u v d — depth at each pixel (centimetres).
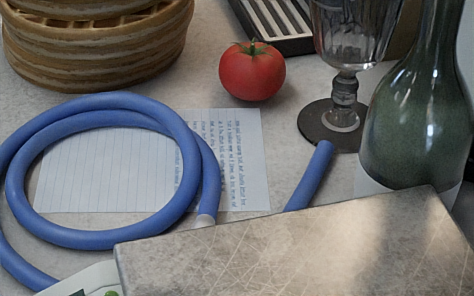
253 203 61.3
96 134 67.2
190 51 77.1
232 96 71.7
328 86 73.3
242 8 79.2
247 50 69.5
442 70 49.3
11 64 73.3
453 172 52.4
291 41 75.2
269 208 61.0
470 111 51.2
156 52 71.1
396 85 50.8
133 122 67.3
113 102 67.0
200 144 64.3
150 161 64.7
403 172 52.1
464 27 59.2
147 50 69.2
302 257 45.1
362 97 72.1
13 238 57.9
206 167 62.3
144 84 72.8
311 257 45.1
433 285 43.7
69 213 60.0
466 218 60.6
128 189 62.2
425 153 50.8
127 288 43.1
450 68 49.5
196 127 68.2
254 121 69.0
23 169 62.0
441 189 53.0
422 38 48.9
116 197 61.4
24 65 71.2
